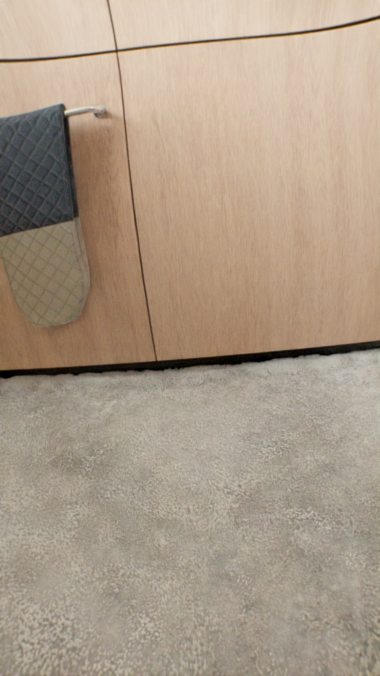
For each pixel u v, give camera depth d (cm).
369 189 61.0
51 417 69.6
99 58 49.1
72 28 47.3
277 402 69.5
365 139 56.2
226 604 34.1
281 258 68.0
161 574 38.1
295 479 51.5
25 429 66.0
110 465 57.0
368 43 49.0
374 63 50.2
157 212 63.4
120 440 63.0
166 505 49.2
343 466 51.9
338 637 30.9
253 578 37.0
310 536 41.5
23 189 53.5
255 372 79.0
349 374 74.9
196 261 68.1
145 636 32.0
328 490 48.4
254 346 77.0
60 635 32.7
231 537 43.0
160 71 50.5
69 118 53.6
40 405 73.4
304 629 31.5
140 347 76.5
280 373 78.1
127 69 50.1
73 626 33.3
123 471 56.0
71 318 65.8
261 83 51.8
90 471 55.7
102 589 36.5
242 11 46.7
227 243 66.5
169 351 77.1
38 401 74.8
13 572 38.6
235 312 73.2
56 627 33.4
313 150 57.8
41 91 51.0
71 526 45.1
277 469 54.1
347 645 30.4
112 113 53.8
